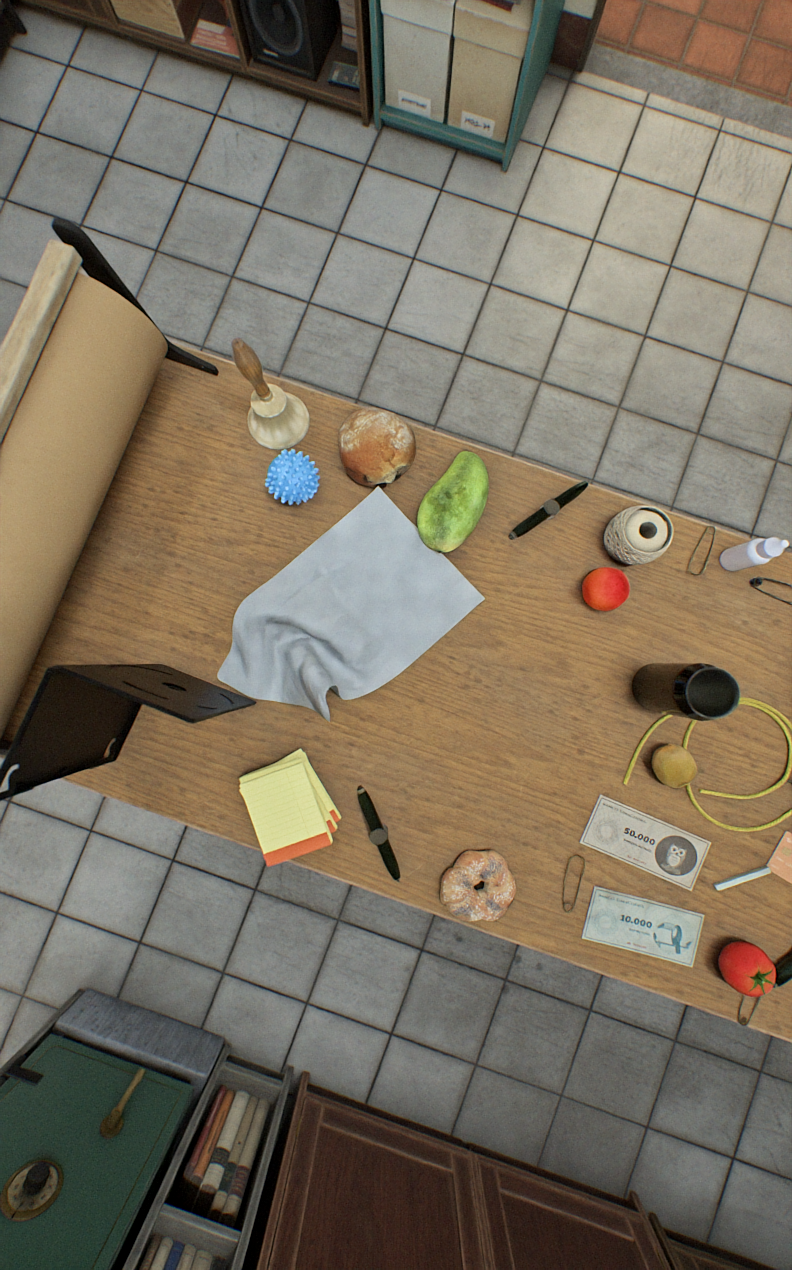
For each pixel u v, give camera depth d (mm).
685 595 630
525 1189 1364
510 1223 1270
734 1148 1484
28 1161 1028
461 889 579
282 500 600
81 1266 904
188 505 634
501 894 579
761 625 628
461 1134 1483
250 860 1532
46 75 1697
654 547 580
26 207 1666
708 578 632
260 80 1688
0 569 472
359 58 1500
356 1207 1184
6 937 1513
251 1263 1097
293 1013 1503
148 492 635
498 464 640
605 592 582
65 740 500
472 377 1635
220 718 617
